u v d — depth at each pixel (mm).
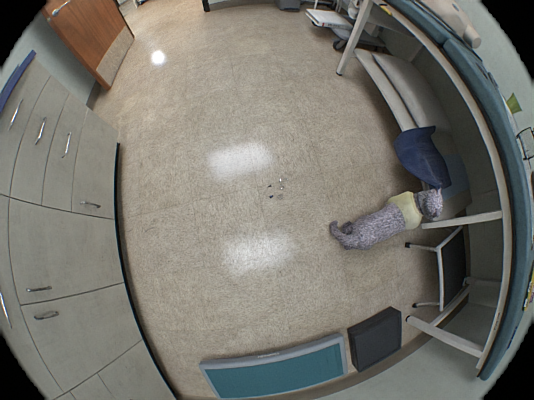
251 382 551
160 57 1003
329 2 1111
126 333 496
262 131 858
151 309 702
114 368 316
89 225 504
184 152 841
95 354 276
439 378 235
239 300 722
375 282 727
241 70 940
